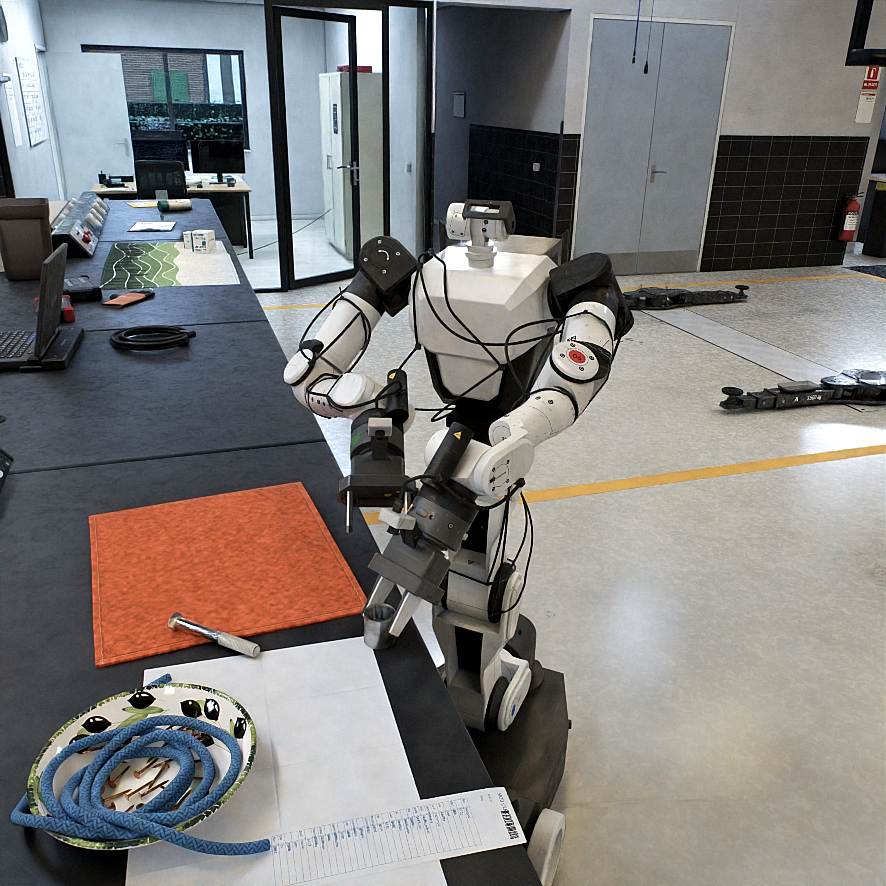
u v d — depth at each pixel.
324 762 0.912
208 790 0.856
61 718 0.968
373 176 8.638
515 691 2.028
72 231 3.615
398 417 1.319
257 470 1.613
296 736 0.948
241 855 0.798
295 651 1.092
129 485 1.540
